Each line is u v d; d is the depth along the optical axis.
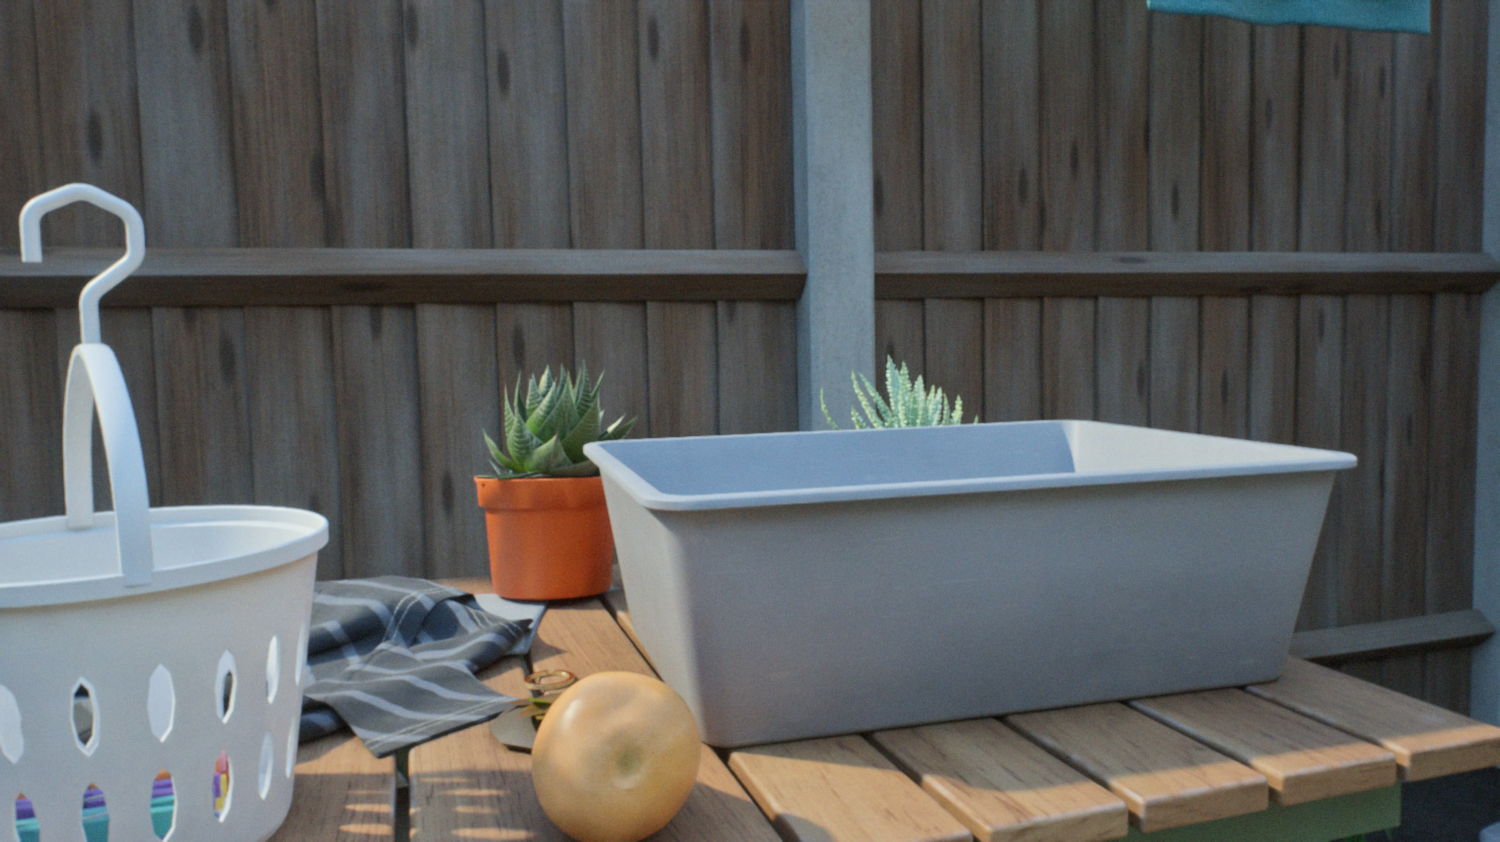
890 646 0.536
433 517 1.426
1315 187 1.848
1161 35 1.732
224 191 1.332
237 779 0.417
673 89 1.495
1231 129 1.791
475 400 1.441
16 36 1.255
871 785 0.482
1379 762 0.501
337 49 1.357
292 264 1.333
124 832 0.388
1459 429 1.990
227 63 1.325
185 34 1.306
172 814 0.417
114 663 0.376
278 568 0.422
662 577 0.543
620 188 1.483
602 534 0.836
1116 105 1.715
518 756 0.525
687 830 0.442
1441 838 1.746
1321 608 1.914
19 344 1.274
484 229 1.433
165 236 1.311
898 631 0.536
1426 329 1.954
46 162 1.266
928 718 0.551
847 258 1.531
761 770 0.501
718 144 1.516
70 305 1.279
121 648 0.376
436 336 1.415
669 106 1.494
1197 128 1.774
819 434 0.803
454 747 0.539
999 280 1.637
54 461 1.295
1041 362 1.704
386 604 0.714
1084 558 0.555
